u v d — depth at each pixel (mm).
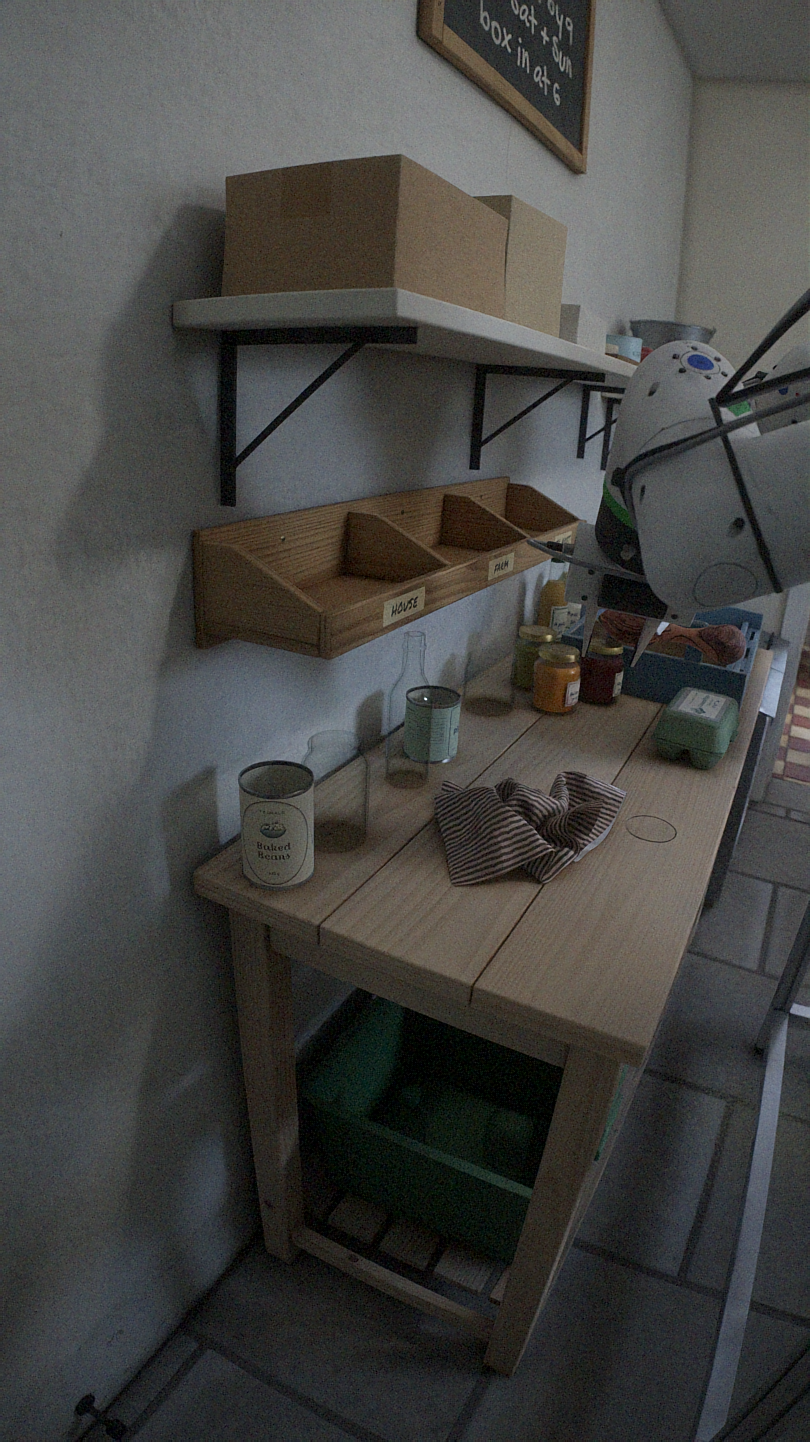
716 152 2020
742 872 2292
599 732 1208
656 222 1871
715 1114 1454
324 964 822
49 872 648
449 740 1072
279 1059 937
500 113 991
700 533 474
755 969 1879
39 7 392
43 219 469
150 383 611
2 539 529
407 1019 1353
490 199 737
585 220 1399
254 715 870
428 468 1086
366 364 883
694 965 1891
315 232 551
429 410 1045
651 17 1489
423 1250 1065
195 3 498
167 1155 902
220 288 645
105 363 563
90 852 689
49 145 448
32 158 441
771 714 1819
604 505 664
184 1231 975
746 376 2255
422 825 928
